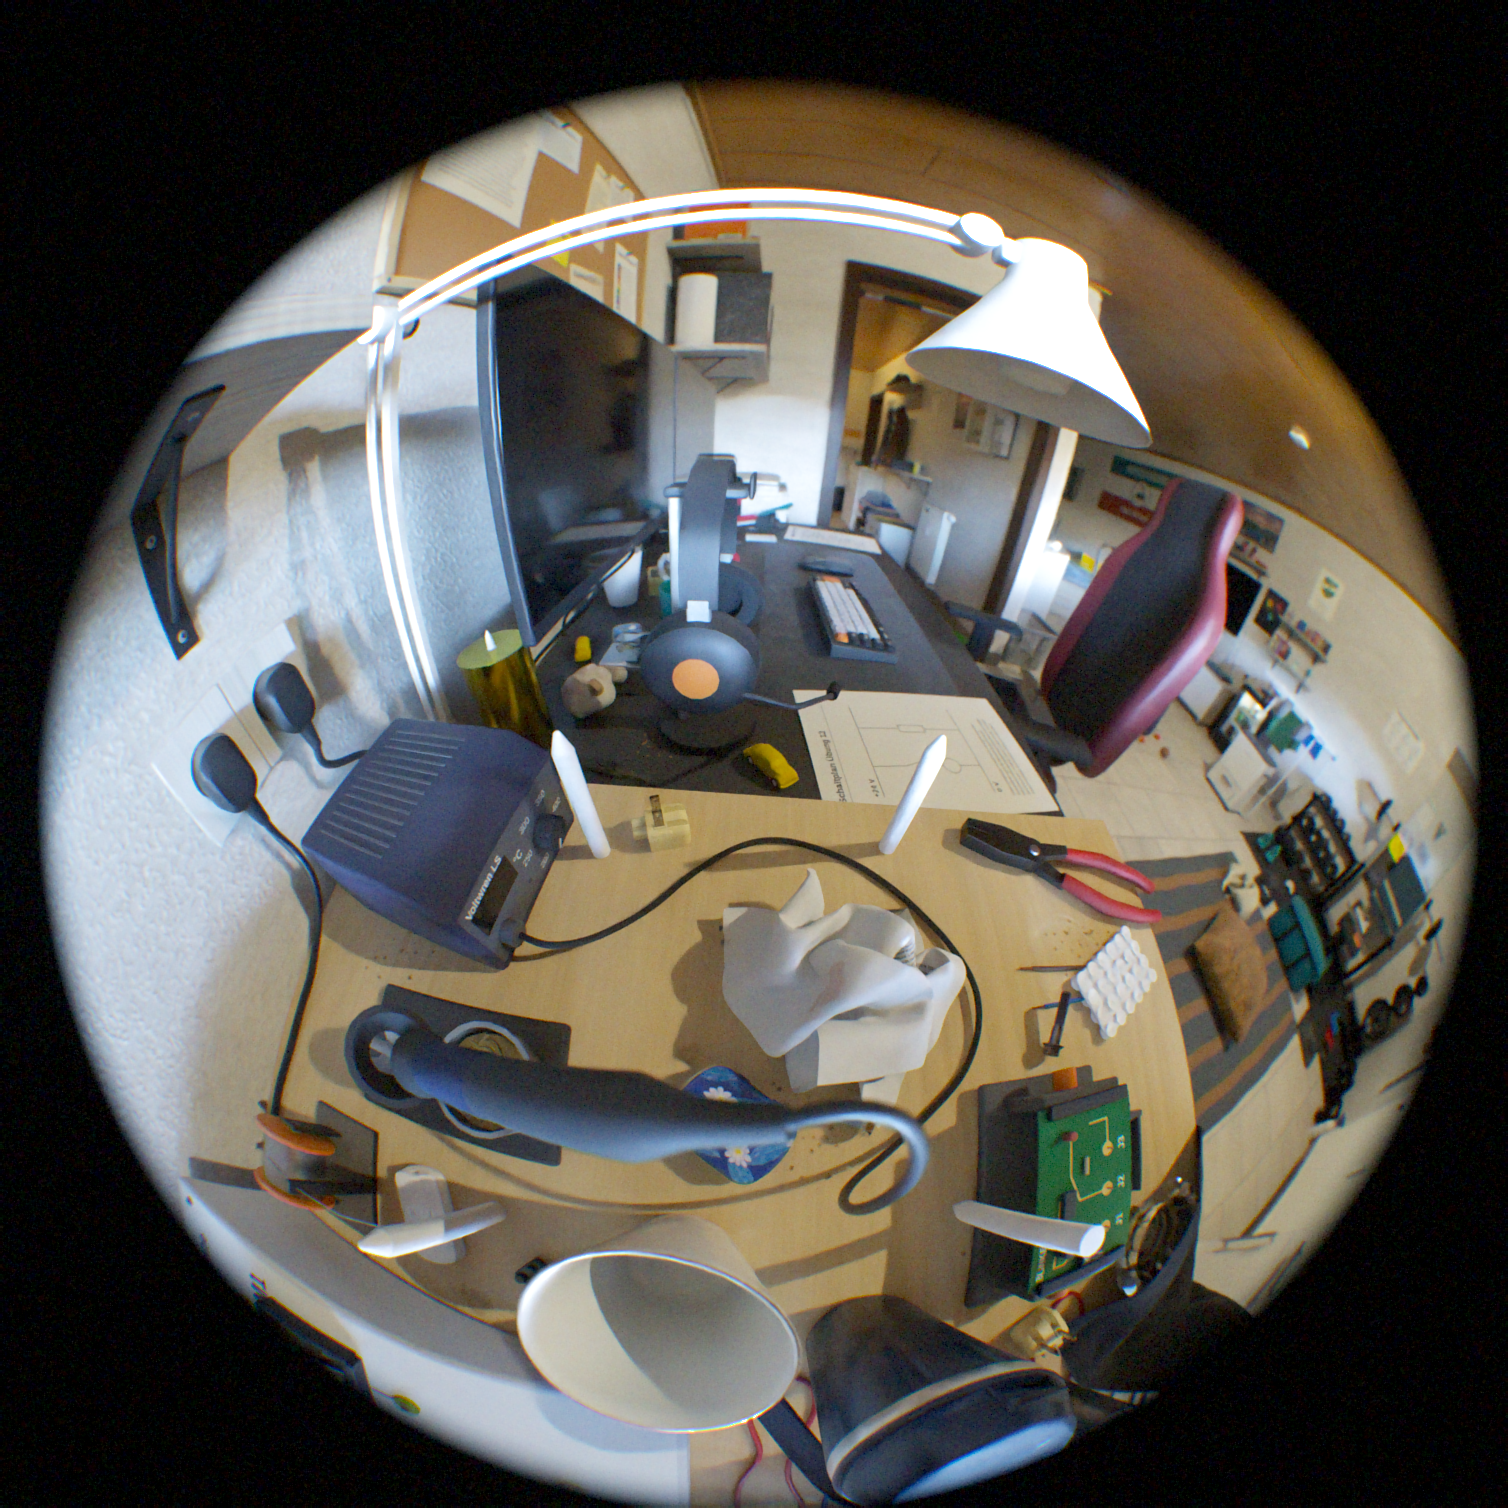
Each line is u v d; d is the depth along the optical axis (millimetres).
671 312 623
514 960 208
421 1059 84
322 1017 145
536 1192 121
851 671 550
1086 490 3574
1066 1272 59
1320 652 879
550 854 245
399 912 161
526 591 252
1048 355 70
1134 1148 116
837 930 203
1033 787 425
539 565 261
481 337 99
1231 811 1547
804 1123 58
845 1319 75
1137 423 88
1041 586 2430
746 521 1092
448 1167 116
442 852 164
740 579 380
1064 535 4335
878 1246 115
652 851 268
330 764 194
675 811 271
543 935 221
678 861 266
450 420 226
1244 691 1709
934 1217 124
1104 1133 109
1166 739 2008
